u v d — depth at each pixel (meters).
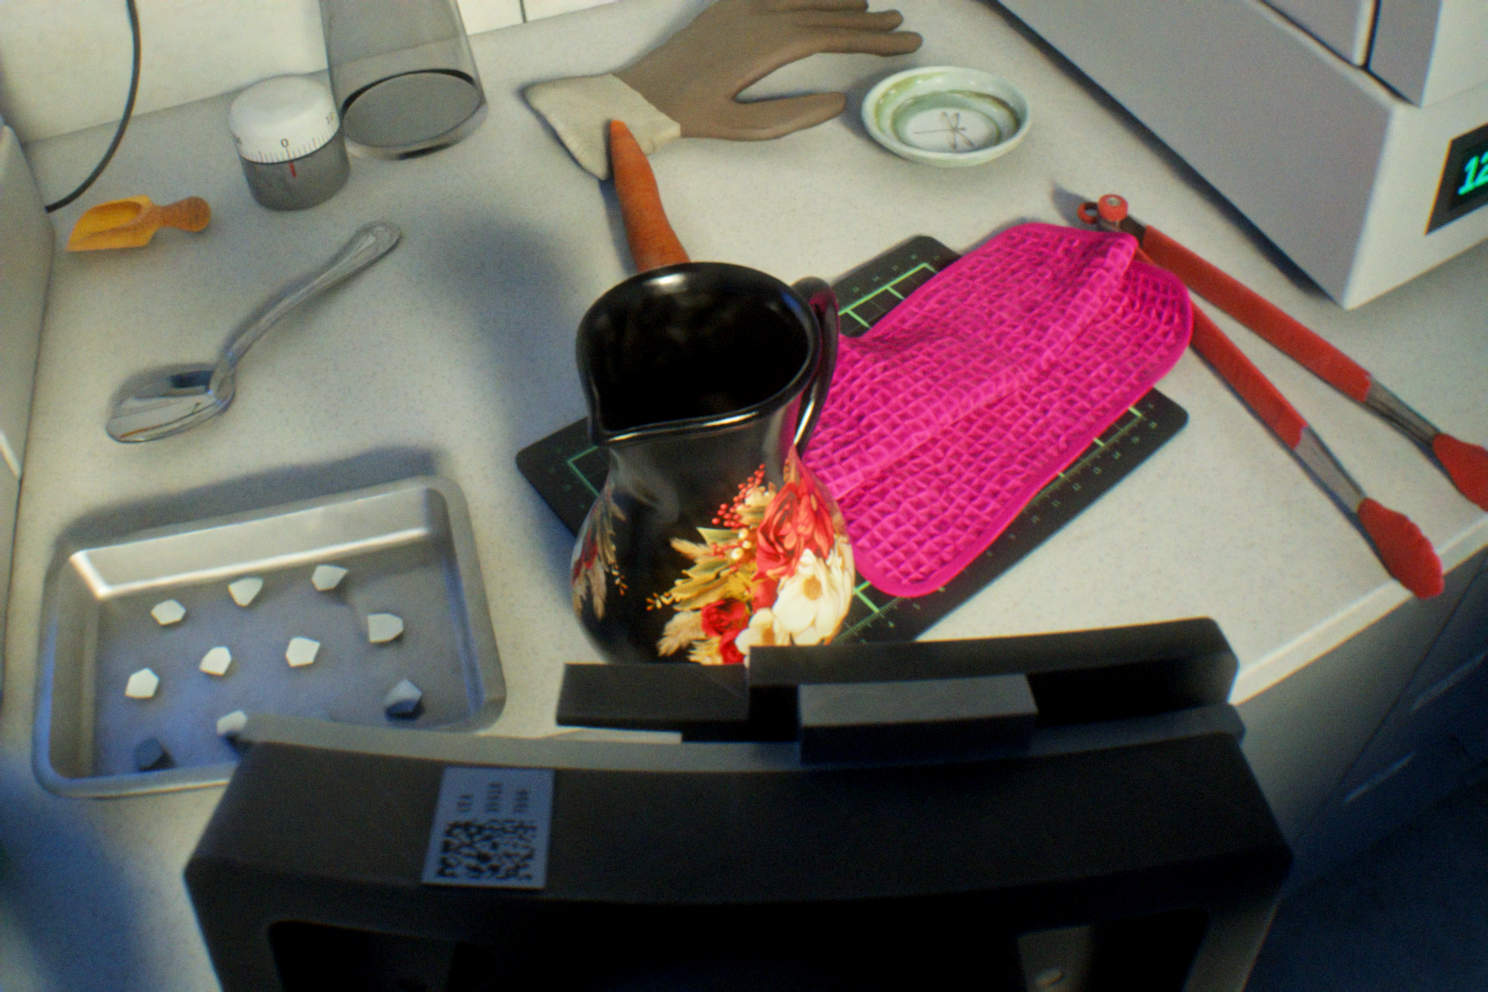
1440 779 0.814
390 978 0.110
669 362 0.392
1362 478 0.432
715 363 0.392
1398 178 0.454
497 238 0.667
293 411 0.571
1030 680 0.108
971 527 0.453
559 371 0.573
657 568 0.367
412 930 0.091
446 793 0.102
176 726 0.422
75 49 0.809
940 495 0.469
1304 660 0.390
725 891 0.088
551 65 0.818
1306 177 0.506
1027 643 0.113
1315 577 0.399
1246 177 0.555
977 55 0.760
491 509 0.507
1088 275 0.541
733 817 0.098
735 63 0.723
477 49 0.850
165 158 0.783
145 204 0.698
